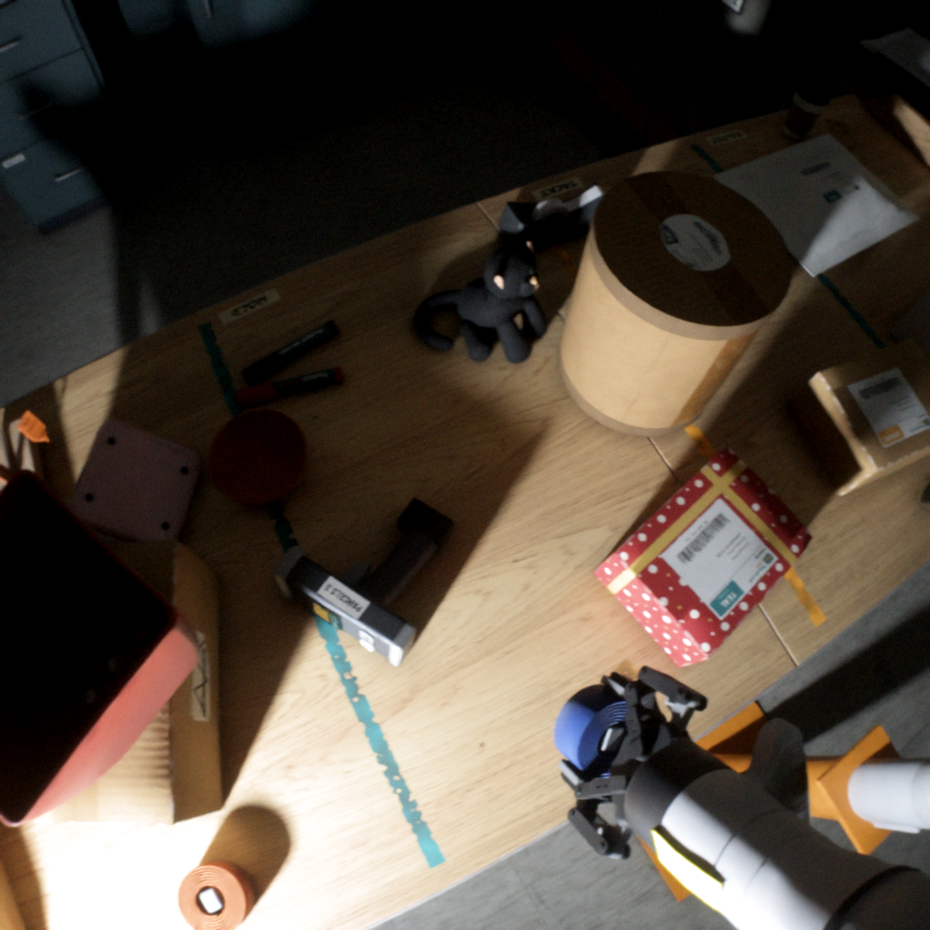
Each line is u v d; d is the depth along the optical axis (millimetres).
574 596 722
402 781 638
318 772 639
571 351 773
